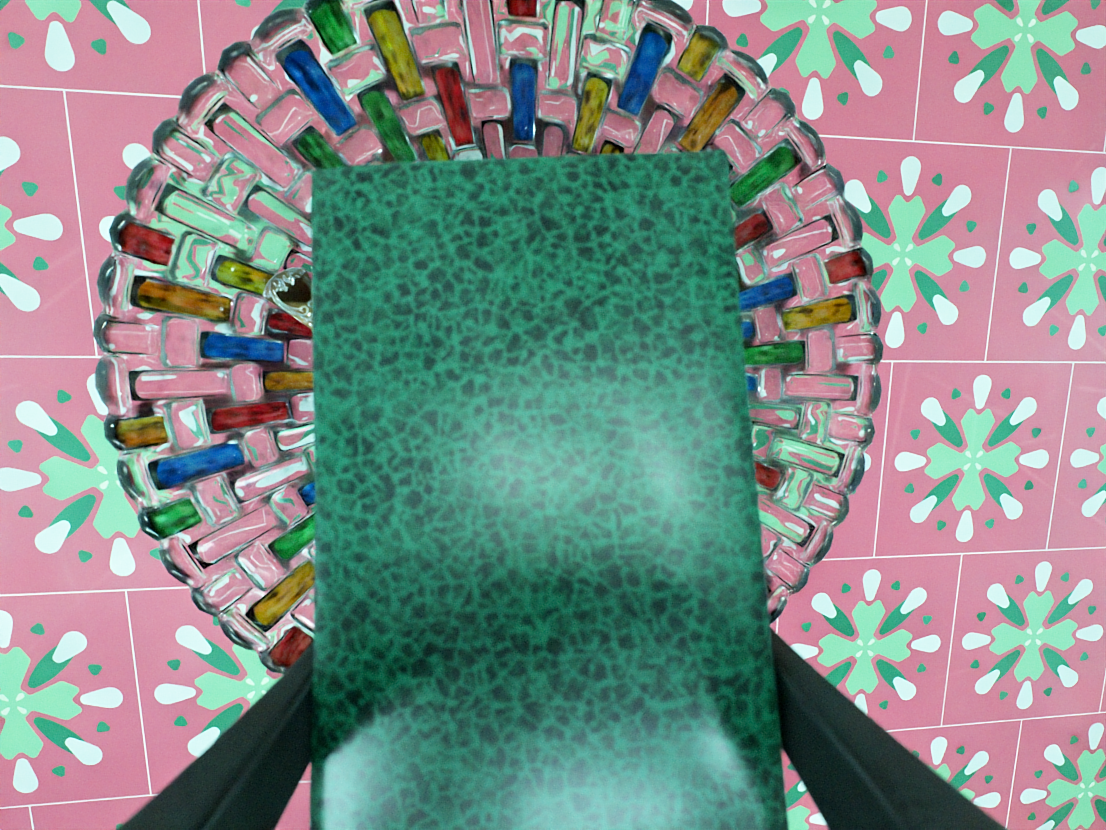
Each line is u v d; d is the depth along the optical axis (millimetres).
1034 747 305
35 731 235
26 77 200
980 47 242
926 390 264
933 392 265
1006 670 295
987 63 244
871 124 241
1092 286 267
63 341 214
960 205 252
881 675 285
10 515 221
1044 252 261
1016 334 265
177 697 241
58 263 210
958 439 270
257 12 206
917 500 272
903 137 244
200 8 203
